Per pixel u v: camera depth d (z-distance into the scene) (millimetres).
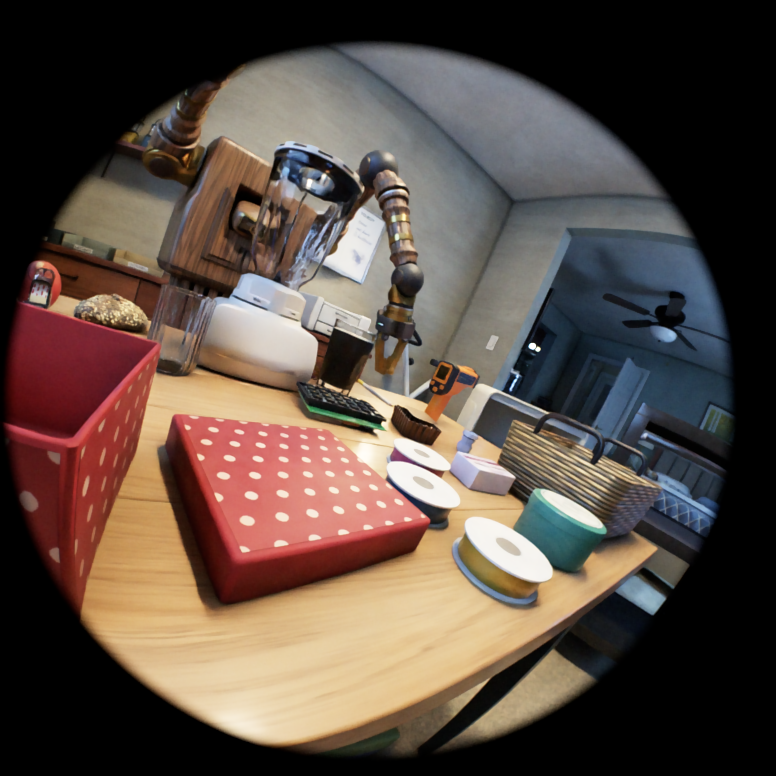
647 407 1034
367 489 235
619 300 2774
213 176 662
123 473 165
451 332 2764
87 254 1079
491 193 2407
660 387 4287
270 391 471
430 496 279
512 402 1466
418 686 128
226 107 1416
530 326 2323
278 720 94
